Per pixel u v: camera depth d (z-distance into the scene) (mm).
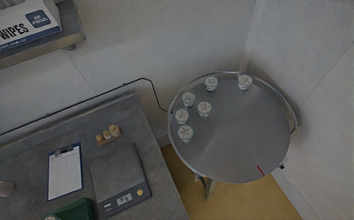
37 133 969
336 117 863
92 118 1047
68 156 969
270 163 858
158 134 1667
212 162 886
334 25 717
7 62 526
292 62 969
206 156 903
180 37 964
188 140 870
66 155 973
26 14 491
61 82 881
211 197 1460
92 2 685
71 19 579
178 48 1014
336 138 907
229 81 1118
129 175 831
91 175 910
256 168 853
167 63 1065
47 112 980
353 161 872
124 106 1081
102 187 816
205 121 999
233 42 1157
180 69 1146
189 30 954
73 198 864
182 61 1101
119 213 813
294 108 1087
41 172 943
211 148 921
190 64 1149
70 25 563
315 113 963
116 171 846
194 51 1080
